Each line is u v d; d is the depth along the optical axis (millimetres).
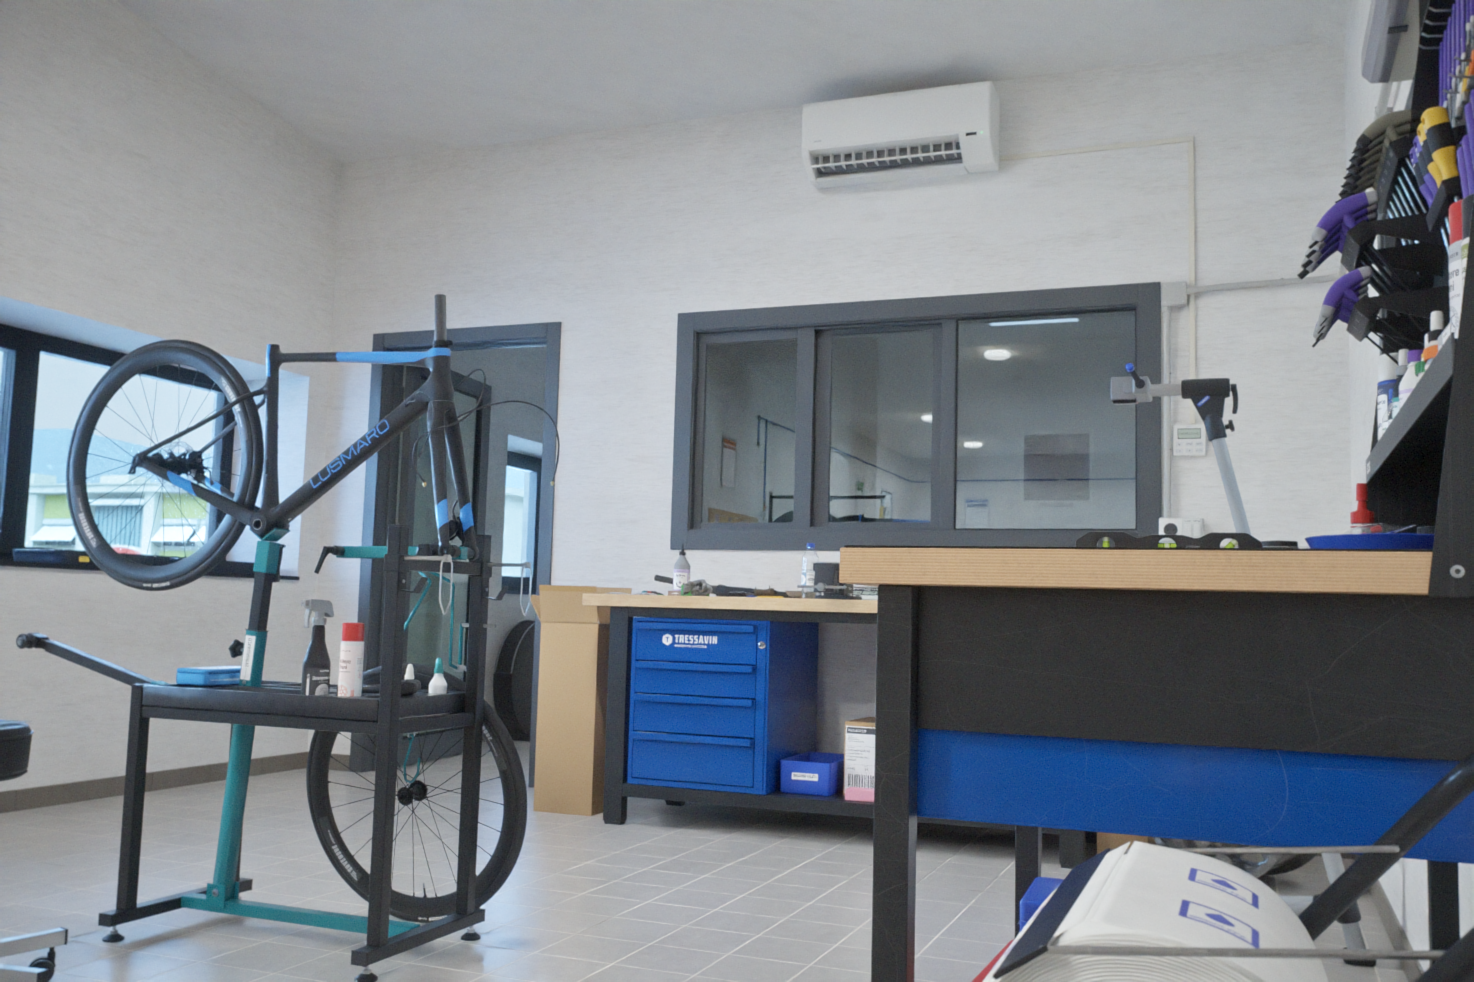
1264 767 1318
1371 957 730
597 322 6055
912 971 1414
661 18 5200
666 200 5984
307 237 6459
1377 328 2044
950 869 4273
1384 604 1279
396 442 6561
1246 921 900
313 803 3464
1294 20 4888
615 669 5032
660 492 5849
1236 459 4962
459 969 2940
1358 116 4339
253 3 5321
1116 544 1696
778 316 5708
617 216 6072
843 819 5258
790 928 3410
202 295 5808
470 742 3211
